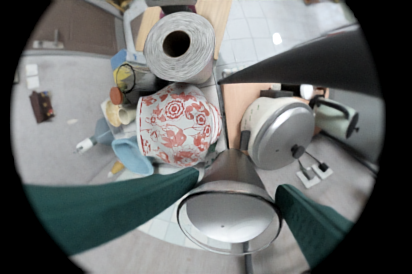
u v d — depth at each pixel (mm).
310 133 154
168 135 157
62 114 285
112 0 401
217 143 417
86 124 493
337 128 130
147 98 187
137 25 821
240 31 764
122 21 762
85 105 492
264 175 305
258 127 208
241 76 91
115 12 580
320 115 209
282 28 608
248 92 315
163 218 231
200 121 164
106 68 697
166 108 162
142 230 177
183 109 158
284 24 571
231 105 343
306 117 146
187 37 106
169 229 191
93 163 485
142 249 111
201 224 51
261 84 294
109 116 390
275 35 681
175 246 135
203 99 187
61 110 277
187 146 160
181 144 157
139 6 680
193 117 159
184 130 155
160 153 176
